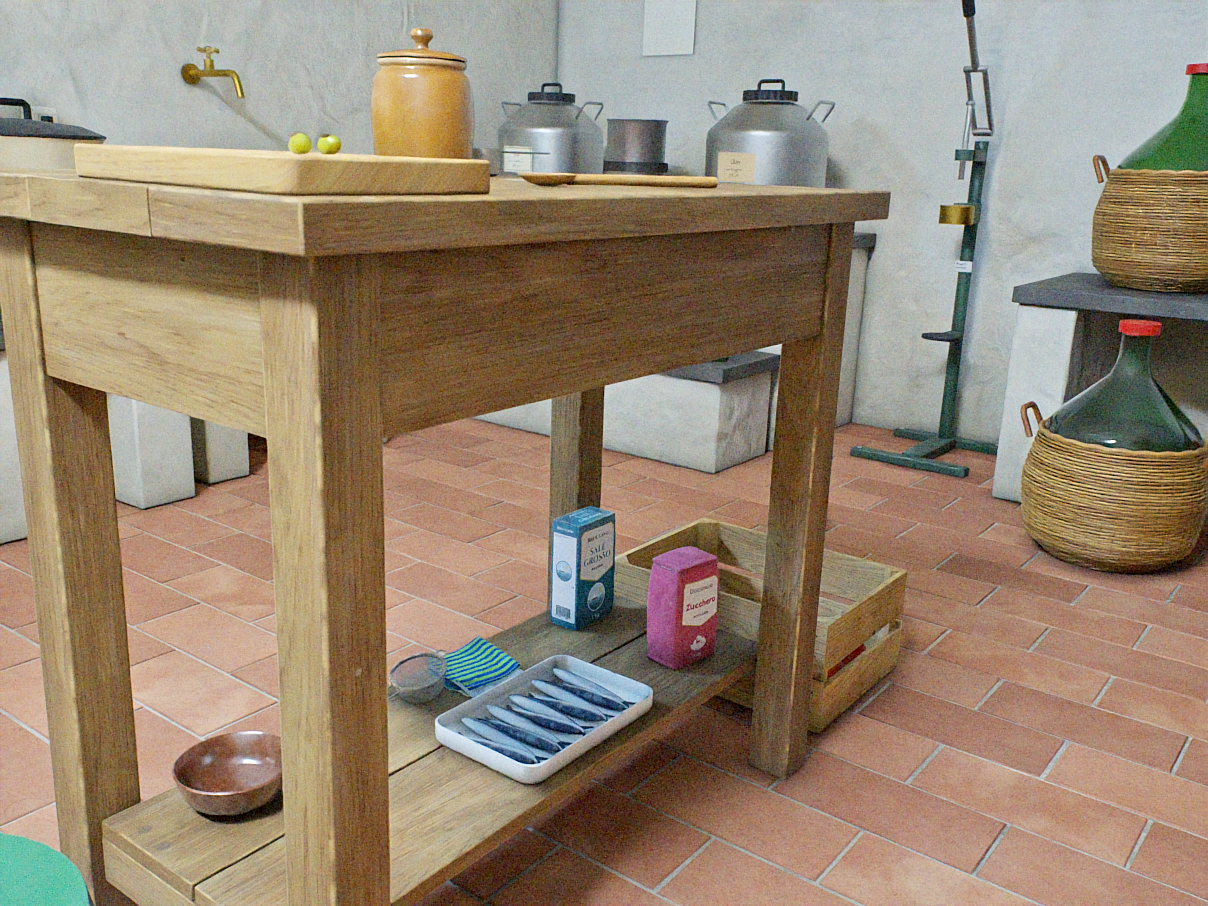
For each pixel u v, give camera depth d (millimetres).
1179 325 2982
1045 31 3048
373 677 831
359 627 809
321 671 794
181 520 2475
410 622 1980
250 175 712
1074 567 2369
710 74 3696
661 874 1311
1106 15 2951
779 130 3070
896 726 1676
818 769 1547
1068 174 3078
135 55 2810
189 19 2907
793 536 1430
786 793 1486
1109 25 2951
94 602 1051
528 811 1139
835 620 1606
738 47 3616
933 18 3221
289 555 791
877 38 3332
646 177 1149
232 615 1993
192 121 2965
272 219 681
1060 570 2349
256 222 691
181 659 1812
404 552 2323
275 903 987
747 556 1997
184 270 813
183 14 2892
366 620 813
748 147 3093
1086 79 3008
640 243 1011
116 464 2558
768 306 1231
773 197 1121
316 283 719
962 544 2488
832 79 3442
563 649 1504
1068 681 1843
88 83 2731
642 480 2905
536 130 3561
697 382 2940
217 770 1164
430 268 806
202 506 2574
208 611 2000
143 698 1684
